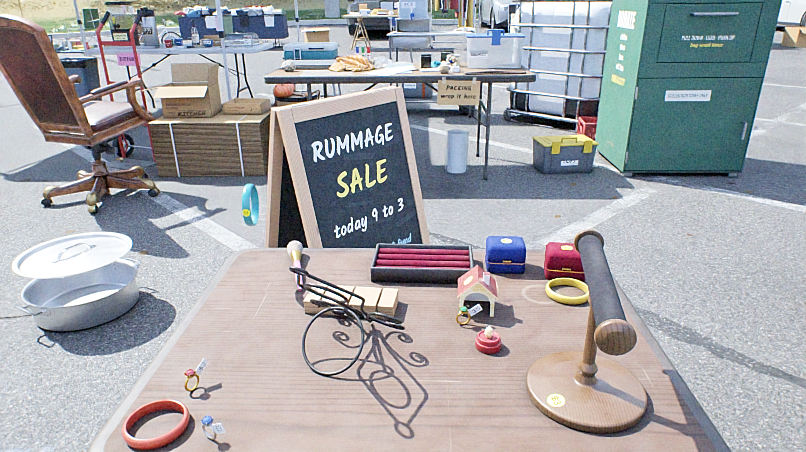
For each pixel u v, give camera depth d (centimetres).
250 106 417.7
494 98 706.5
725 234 302.1
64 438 167.1
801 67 958.0
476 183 388.7
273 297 97.1
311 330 87.4
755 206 341.0
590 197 359.4
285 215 202.6
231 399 72.6
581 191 370.5
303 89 780.4
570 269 99.6
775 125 546.2
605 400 69.0
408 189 220.6
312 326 88.4
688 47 362.3
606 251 283.9
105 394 185.5
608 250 285.0
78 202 361.6
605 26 485.5
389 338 85.1
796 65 984.5
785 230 306.2
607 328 55.2
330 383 75.3
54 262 220.5
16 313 234.2
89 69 611.5
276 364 79.4
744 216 326.0
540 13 522.0
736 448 160.5
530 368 75.9
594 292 62.7
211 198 365.9
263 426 67.9
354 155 198.3
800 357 200.0
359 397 72.6
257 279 103.4
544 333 85.9
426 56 389.7
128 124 355.1
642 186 378.6
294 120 177.7
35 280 234.6
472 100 368.7
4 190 386.3
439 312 91.9
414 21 618.7
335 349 82.6
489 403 71.3
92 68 617.8
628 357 80.0
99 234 246.5
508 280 101.9
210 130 397.4
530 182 389.4
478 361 79.5
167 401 70.4
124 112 353.5
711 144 386.1
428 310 92.5
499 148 476.5
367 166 203.3
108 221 330.1
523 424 67.7
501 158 447.3
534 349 82.0
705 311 229.5
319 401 72.0
